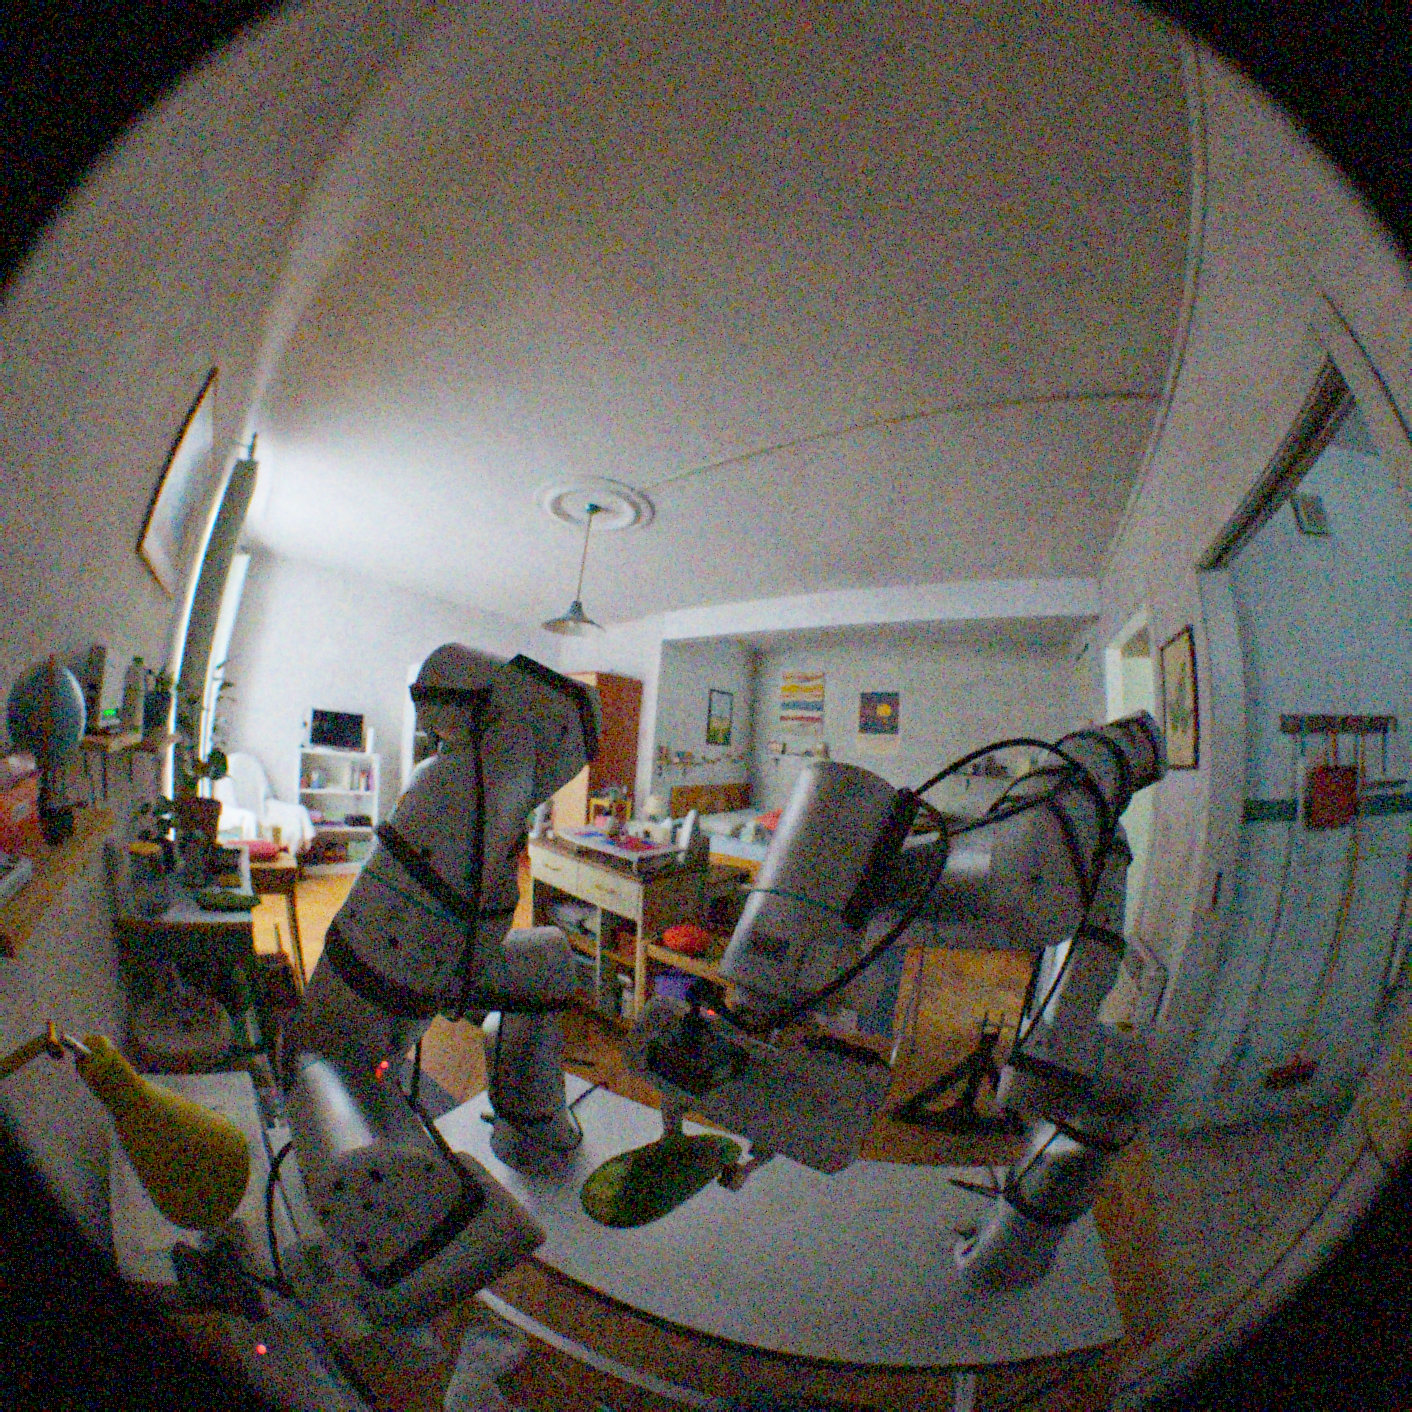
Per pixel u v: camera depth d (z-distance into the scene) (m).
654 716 4.323
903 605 3.134
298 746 2.872
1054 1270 0.180
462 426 1.578
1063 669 3.823
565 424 1.635
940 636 4.332
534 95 0.328
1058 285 0.678
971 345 1.015
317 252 0.553
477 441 1.700
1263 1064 0.486
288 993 1.247
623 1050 0.306
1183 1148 0.522
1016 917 0.232
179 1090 0.201
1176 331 0.600
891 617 3.178
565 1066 1.481
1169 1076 0.209
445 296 0.892
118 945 0.365
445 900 0.277
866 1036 1.829
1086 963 0.351
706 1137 0.243
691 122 0.450
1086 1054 0.283
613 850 1.797
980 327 0.933
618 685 4.174
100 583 0.340
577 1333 0.340
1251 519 0.629
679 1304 0.243
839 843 0.322
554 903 2.188
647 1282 0.277
